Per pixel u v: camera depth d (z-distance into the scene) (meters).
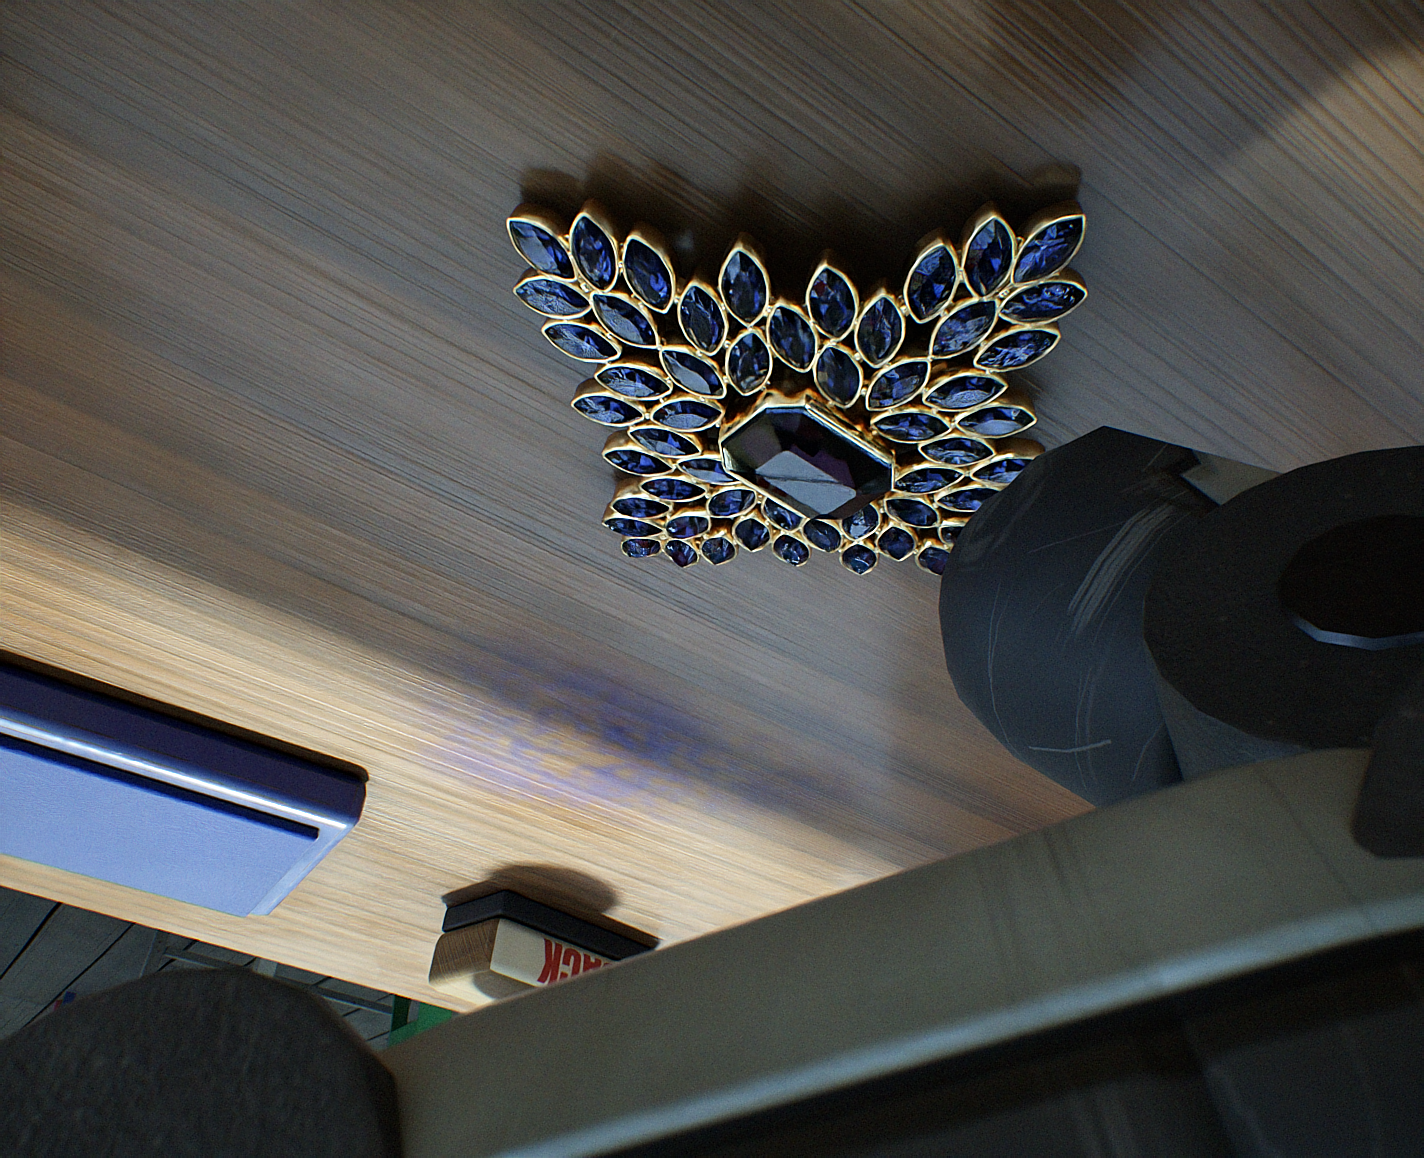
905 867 0.249
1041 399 0.135
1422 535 0.067
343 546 0.174
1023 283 0.115
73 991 4.025
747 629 0.181
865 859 0.248
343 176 0.120
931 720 0.197
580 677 0.198
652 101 0.110
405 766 0.234
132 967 3.700
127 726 0.220
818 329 0.120
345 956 0.346
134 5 0.107
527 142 0.115
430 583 0.180
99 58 0.112
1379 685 0.062
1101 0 0.098
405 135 0.115
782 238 0.121
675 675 0.194
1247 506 0.076
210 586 0.187
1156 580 0.074
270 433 0.155
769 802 0.230
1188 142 0.107
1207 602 0.071
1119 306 0.123
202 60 0.111
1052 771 0.087
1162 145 0.108
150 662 0.210
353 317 0.136
